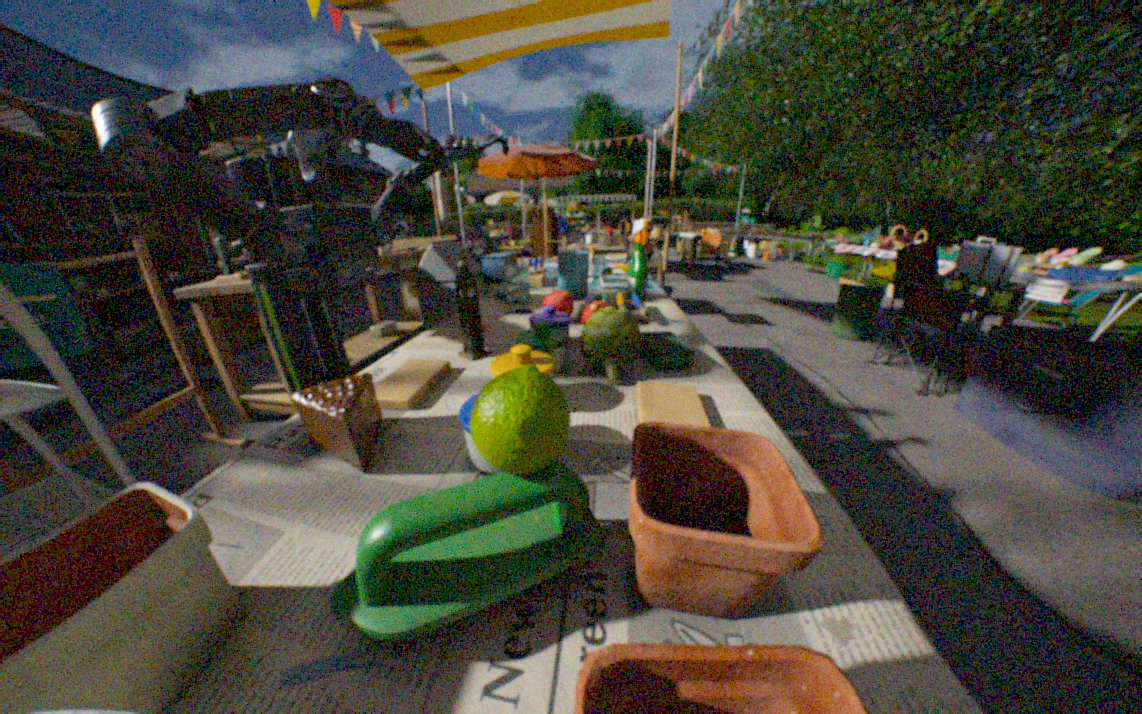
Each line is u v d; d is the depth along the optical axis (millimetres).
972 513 899
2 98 1731
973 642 576
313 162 726
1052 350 1019
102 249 3584
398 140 488
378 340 2336
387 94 4273
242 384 1603
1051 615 605
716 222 15142
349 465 300
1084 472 929
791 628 158
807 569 188
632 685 96
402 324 2715
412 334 3030
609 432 340
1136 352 933
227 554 205
